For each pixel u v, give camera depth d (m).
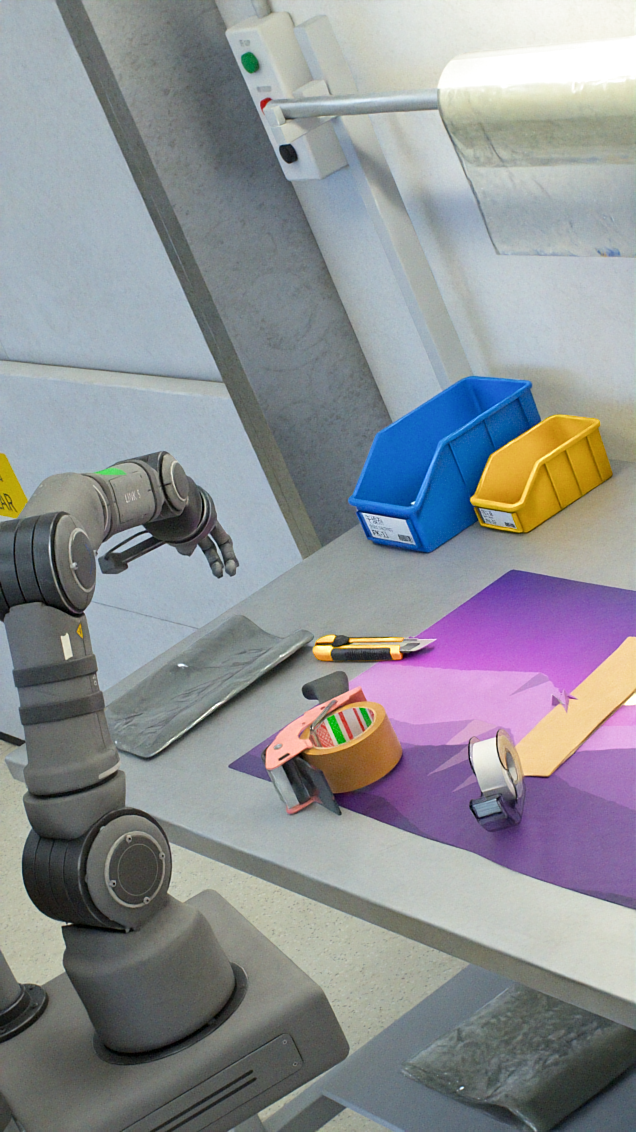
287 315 3.776
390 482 3.485
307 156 3.572
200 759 3.084
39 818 2.305
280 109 3.369
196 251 3.689
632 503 3.256
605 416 3.436
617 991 2.307
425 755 2.861
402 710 2.985
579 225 3.259
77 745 2.292
